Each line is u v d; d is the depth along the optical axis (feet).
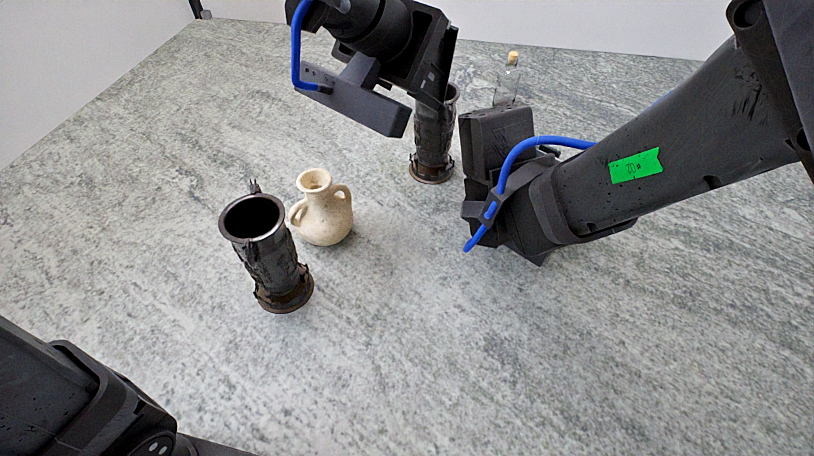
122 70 2.698
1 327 0.586
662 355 1.407
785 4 0.379
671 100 0.580
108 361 1.427
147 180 2.034
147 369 1.406
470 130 1.210
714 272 1.623
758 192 1.907
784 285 1.579
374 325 1.499
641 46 2.720
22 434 0.652
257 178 2.029
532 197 0.975
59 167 2.110
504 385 1.350
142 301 1.582
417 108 1.721
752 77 0.461
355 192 1.953
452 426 1.271
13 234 1.817
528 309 1.531
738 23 0.428
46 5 2.179
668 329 1.469
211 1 3.185
